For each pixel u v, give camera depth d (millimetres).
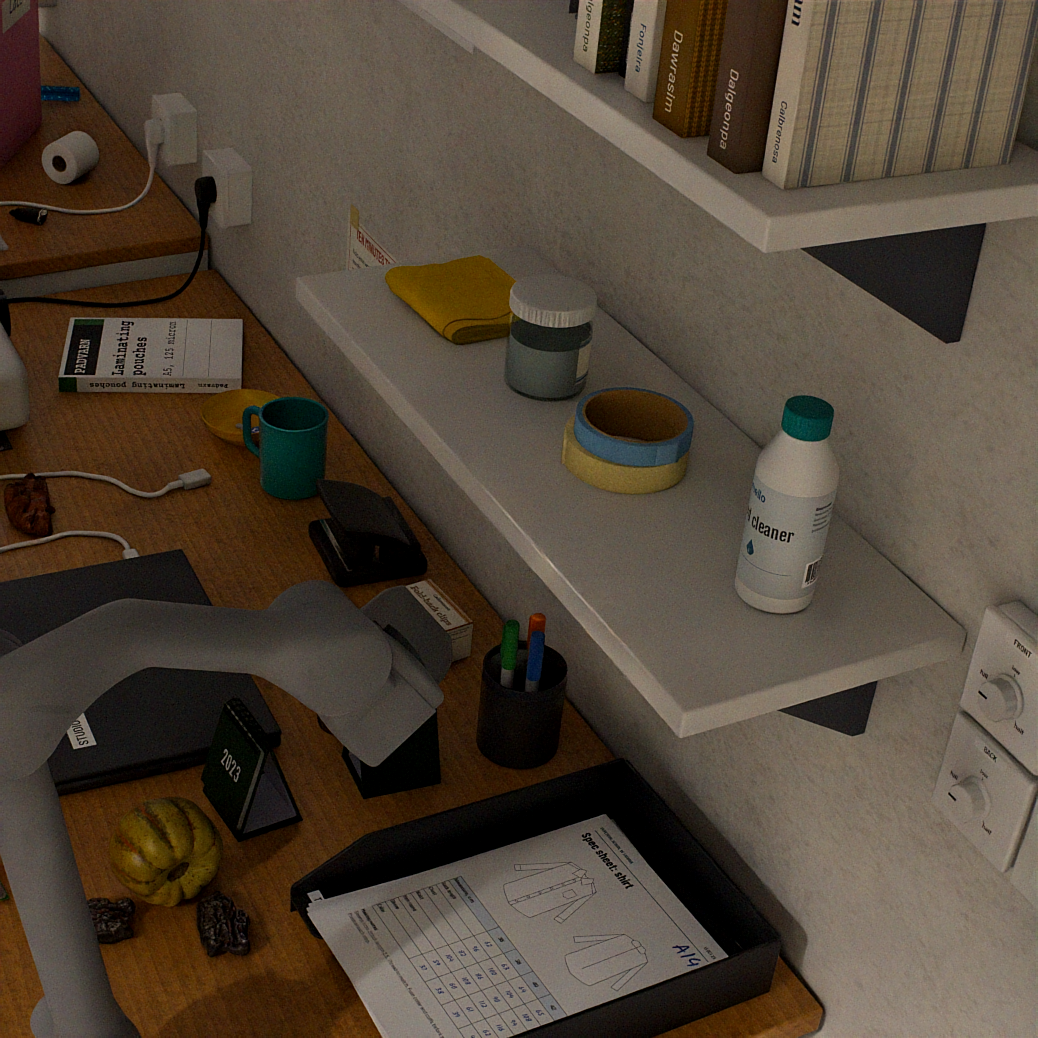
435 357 1505
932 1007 1363
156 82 2687
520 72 1164
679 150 1022
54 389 2239
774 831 1524
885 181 1013
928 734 1306
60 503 2026
